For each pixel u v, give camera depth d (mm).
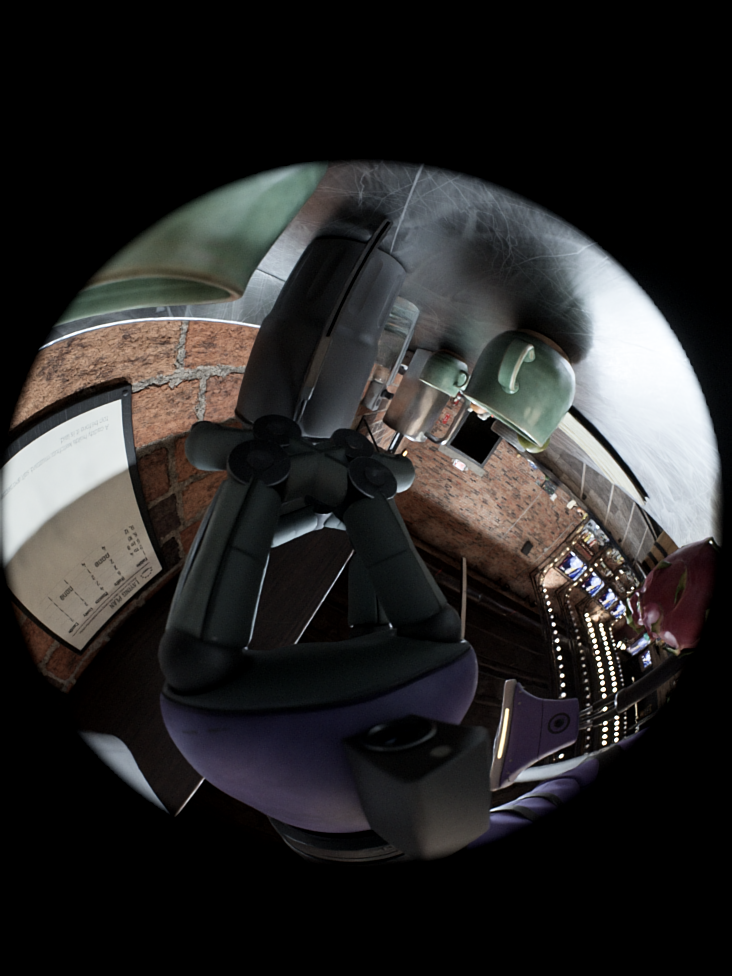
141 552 200
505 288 56
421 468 6303
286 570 410
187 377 164
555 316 50
